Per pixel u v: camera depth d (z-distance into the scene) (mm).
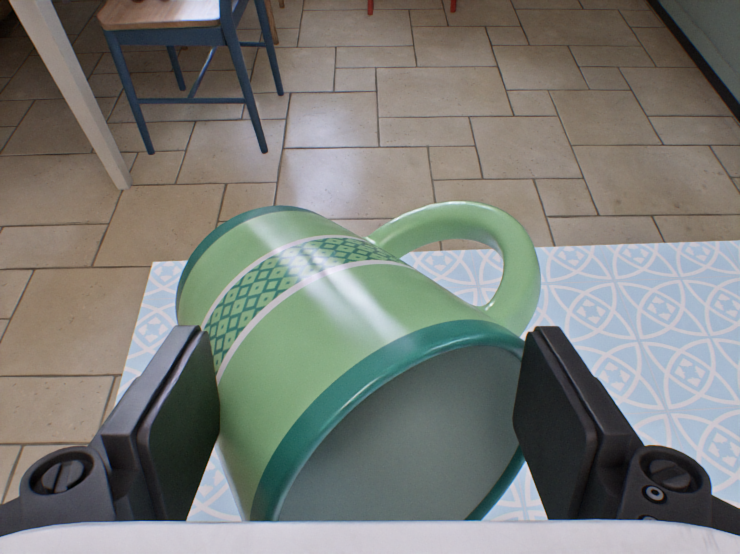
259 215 179
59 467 80
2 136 1803
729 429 419
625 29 2263
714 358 460
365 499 168
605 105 1904
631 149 1747
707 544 52
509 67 2061
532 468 115
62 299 1368
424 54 2121
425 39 2197
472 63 2080
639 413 429
